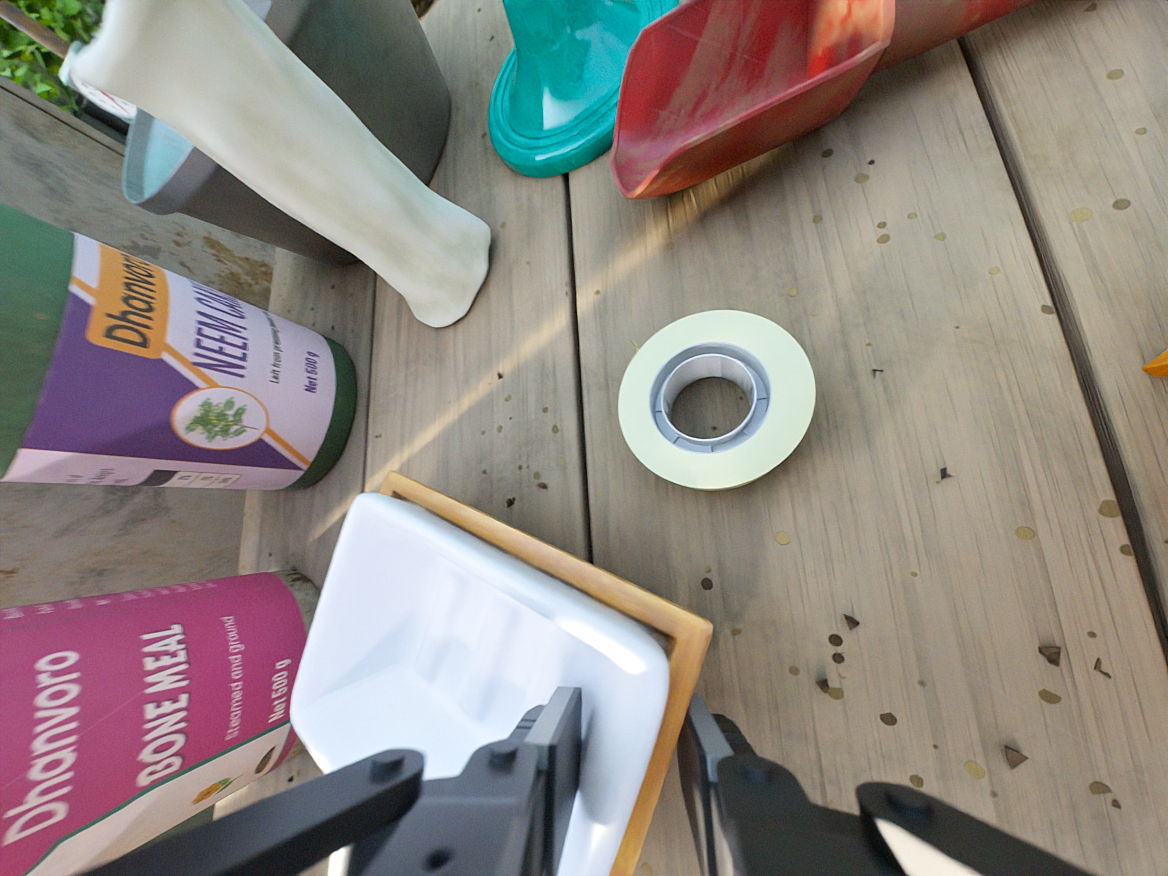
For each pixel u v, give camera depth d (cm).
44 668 10.7
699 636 7.5
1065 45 8.7
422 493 11.7
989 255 8.9
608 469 12.7
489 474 15.1
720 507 10.9
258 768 15.1
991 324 8.7
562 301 14.7
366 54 14.5
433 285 15.3
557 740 6.4
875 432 9.5
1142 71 8.0
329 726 10.7
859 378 9.8
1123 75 8.2
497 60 18.9
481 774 5.2
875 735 8.6
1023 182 8.9
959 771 7.9
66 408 11.3
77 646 11.5
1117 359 7.7
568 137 14.7
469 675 11.2
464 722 11.2
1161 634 7.1
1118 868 6.7
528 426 14.5
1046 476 7.9
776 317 11.0
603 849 6.5
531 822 5.2
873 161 10.4
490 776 5.1
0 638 10.7
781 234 11.2
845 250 10.4
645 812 7.4
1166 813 6.5
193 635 13.8
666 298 12.7
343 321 21.9
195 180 13.9
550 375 14.4
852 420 9.7
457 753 10.5
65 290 11.0
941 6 8.4
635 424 10.5
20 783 9.4
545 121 15.1
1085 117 8.4
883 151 10.3
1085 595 7.4
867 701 8.7
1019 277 8.6
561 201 15.5
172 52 7.7
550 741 6.4
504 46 18.9
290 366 16.9
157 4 7.2
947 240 9.3
